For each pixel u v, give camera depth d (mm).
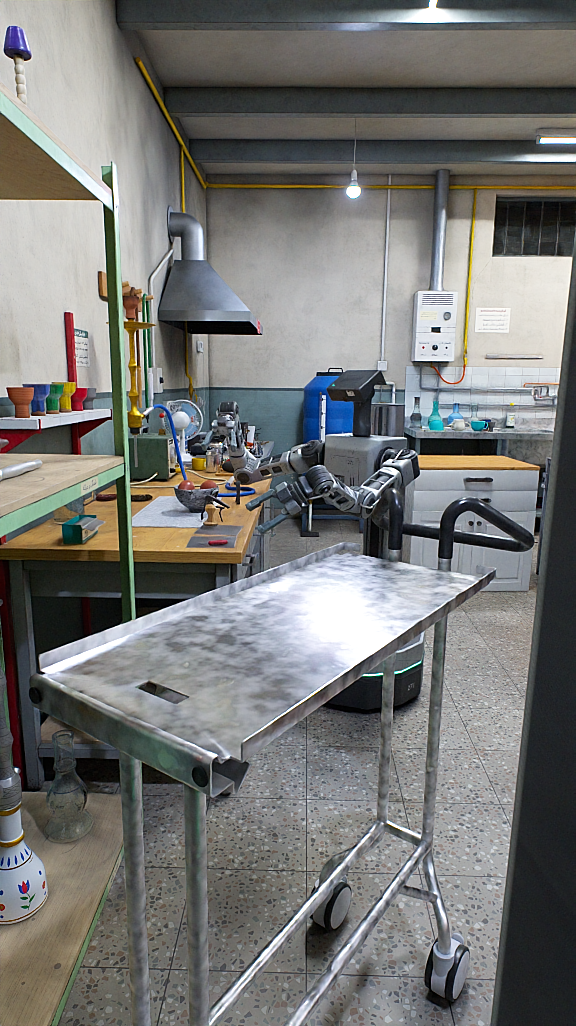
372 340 5748
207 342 5743
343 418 5342
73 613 2503
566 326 159
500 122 4351
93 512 2319
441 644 1325
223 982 1388
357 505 2023
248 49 3434
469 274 5589
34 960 1323
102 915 1558
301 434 5938
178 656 861
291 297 5688
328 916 1481
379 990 1375
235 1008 1332
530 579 4281
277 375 5832
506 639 3269
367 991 1372
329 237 5577
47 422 1844
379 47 3398
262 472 2731
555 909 168
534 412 5841
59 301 2312
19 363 1999
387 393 5842
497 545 1395
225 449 4178
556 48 3391
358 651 884
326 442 2517
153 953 1456
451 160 4701
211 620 991
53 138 1150
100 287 2736
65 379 2381
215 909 1579
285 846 1795
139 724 678
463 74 3684
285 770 2145
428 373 5791
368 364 5793
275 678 800
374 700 2479
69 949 1349
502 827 1883
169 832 1845
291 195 5514
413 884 1665
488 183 5458
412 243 5571
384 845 1803
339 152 4707
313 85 3840
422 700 2629
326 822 1894
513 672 2895
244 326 4909
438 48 3402
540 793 174
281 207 5536
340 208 5526
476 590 1137
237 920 1548
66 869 1568
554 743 167
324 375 5397
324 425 5326
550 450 5367
